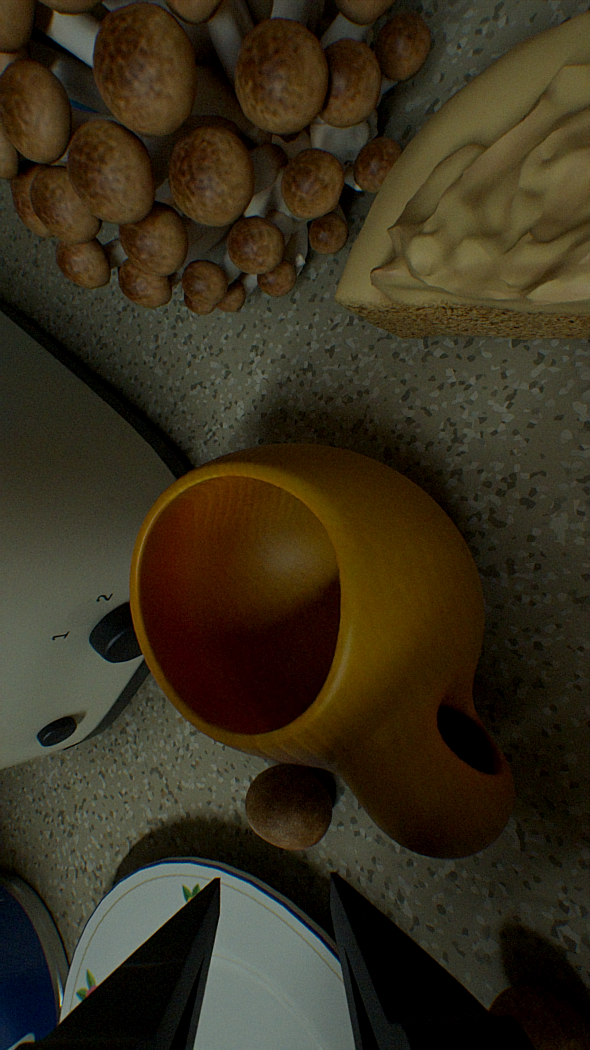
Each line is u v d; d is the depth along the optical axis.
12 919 0.302
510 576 0.178
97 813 0.291
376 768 0.134
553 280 0.115
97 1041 0.117
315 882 0.219
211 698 0.173
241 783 0.240
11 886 0.318
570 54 0.141
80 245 0.189
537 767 0.175
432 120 0.162
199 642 0.189
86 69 0.182
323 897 0.218
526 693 0.176
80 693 0.238
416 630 0.132
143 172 0.148
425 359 0.194
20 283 0.329
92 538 0.199
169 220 0.167
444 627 0.136
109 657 0.213
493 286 0.126
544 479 0.173
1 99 0.155
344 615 0.127
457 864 0.189
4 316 0.302
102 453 0.222
